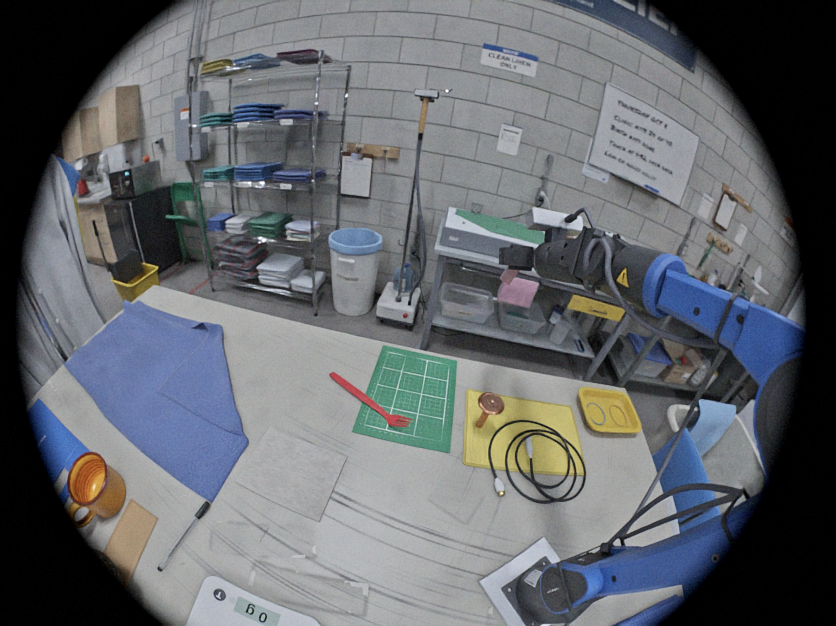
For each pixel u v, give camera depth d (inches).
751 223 51.20
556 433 19.92
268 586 9.55
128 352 19.25
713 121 40.46
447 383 23.55
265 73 57.49
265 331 25.46
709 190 52.84
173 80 57.34
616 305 61.81
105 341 19.06
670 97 42.62
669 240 66.26
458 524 14.28
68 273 17.64
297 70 58.05
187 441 15.03
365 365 24.07
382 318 80.63
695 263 67.14
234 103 64.13
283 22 48.51
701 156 48.36
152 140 71.29
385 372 23.63
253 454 15.73
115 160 75.84
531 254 15.50
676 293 6.42
